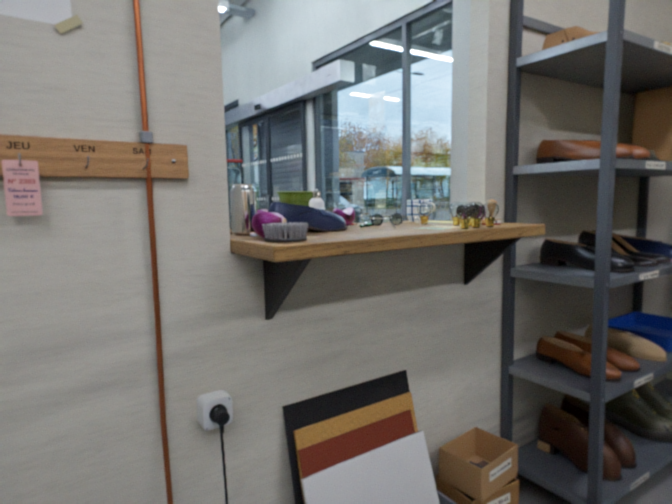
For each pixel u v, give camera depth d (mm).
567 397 1830
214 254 1034
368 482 1222
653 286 2300
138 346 960
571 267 1594
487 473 1331
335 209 1398
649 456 1692
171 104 958
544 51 1440
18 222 830
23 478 868
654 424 1798
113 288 924
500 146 1563
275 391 1151
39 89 832
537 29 1604
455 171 1634
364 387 1301
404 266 1362
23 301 844
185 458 1036
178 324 1002
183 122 974
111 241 915
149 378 978
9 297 832
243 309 1084
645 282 2249
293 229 930
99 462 937
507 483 1460
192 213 1000
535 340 1772
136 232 940
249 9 6037
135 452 975
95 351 916
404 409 1354
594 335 1376
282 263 1017
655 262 1576
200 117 993
